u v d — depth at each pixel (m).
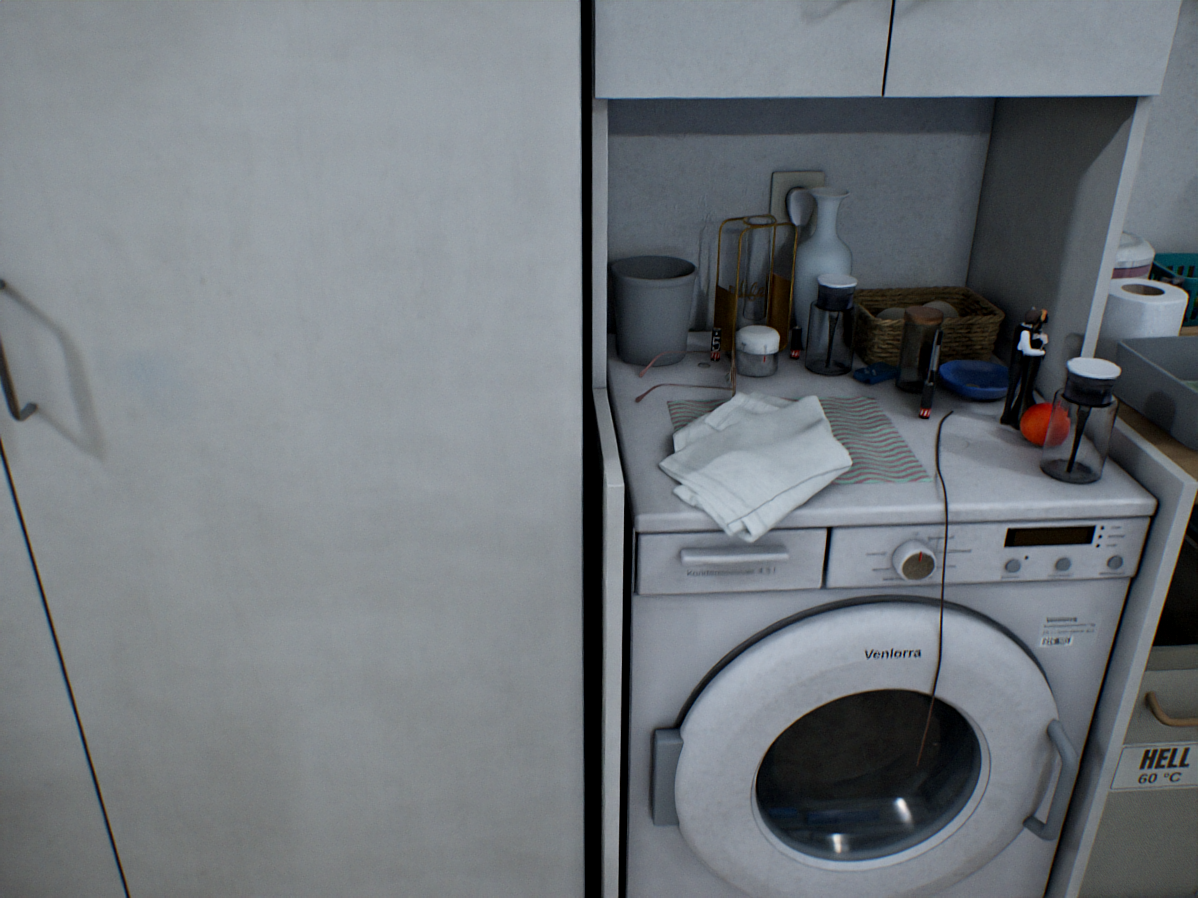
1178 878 1.587
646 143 1.553
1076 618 1.249
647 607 1.198
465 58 0.926
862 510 1.148
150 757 1.252
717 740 1.234
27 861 1.312
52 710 1.211
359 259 1.000
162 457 1.078
